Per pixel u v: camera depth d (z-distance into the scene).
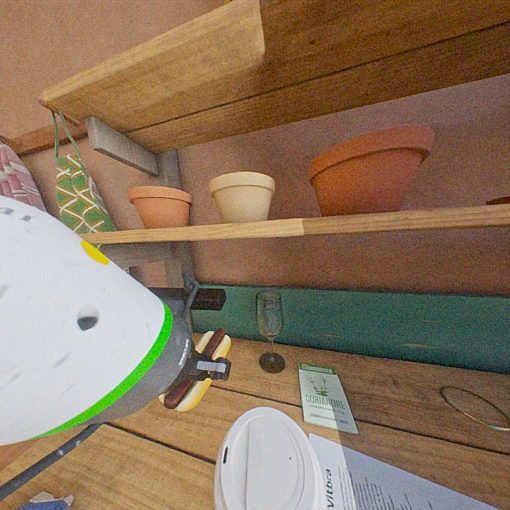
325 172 0.192
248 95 0.239
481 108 0.282
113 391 0.081
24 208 0.060
